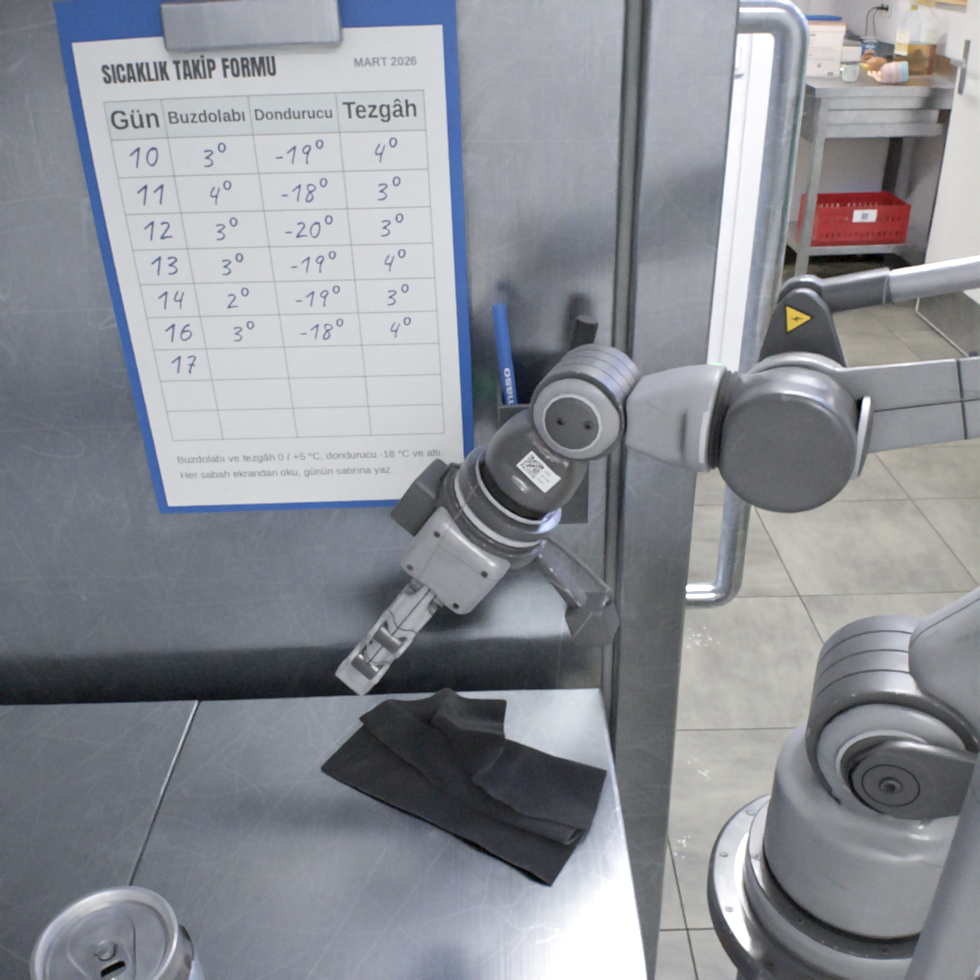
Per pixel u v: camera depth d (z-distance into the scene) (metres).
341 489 0.659
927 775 0.446
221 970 0.534
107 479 0.673
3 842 0.615
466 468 0.510
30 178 0.571
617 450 0.684
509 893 0.575
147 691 0.769
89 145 0.552
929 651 0.456
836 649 0.507
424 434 0.640
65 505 0.683
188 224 0.573
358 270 0.587
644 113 0.562
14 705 0.775
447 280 0.591
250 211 0.570
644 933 0.931
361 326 0.604
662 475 0.681
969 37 3.488
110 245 0.579
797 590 2.355
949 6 3.949
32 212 0.581
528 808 0.622
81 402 0.644
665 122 0.564
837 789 0.486
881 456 2.959
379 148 0.554
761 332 0.672
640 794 0.838
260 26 0.515
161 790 0.654
